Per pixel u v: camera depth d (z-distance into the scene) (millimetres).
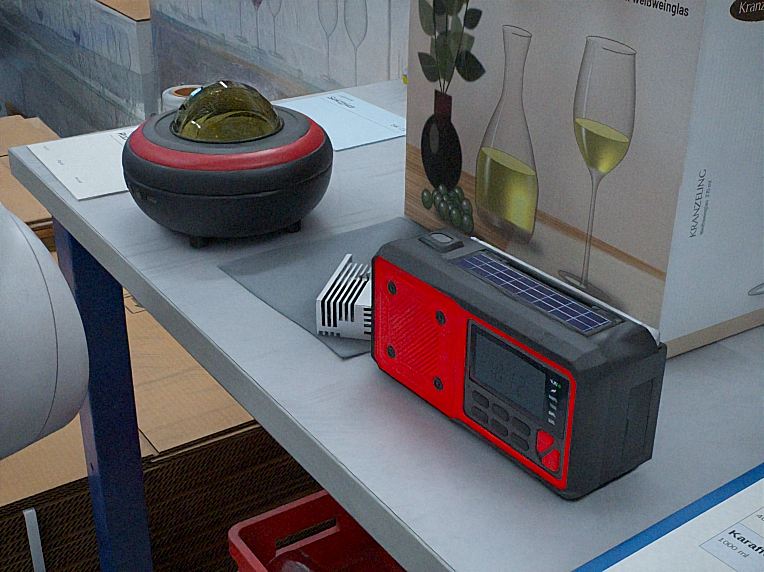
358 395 607
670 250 604
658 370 513
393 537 517
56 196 871
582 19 621
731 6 554
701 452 561
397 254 583
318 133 793
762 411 596
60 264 998
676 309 627
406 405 598
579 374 484
